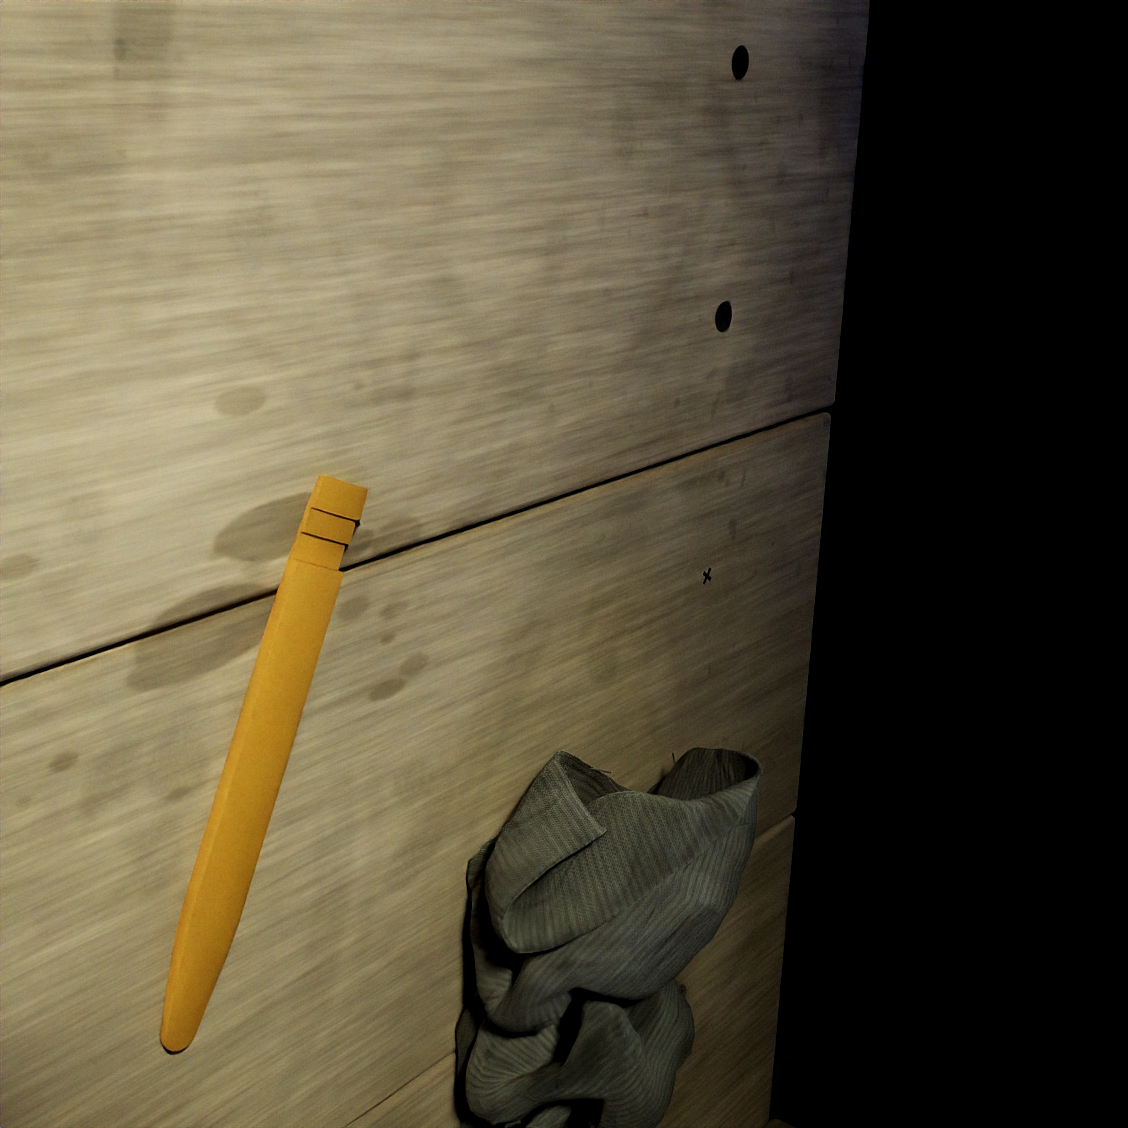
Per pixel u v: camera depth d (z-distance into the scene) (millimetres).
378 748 380
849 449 1471
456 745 405
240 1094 369
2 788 296
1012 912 814
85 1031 326
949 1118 658
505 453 394
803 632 548
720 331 462
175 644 322
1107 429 847
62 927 315
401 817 393
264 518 334
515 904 396
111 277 290
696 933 405
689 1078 556
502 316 382
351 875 383
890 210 1430
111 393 296
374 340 349
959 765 948
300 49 314
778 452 506
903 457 921
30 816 303
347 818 377
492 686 411
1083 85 1727
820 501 537
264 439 329
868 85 1350
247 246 314
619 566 447
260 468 330
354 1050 399
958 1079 683
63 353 286
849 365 1434
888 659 959
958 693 937
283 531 340
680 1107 555
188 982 340
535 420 401
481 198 366
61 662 307
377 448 357
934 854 868
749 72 444
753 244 466
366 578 364
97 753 312
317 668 357
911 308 1482
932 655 941
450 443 377
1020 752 922
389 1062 412
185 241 302
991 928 799
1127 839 893
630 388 432
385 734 381
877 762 975
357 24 324
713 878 404
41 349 282
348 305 340
